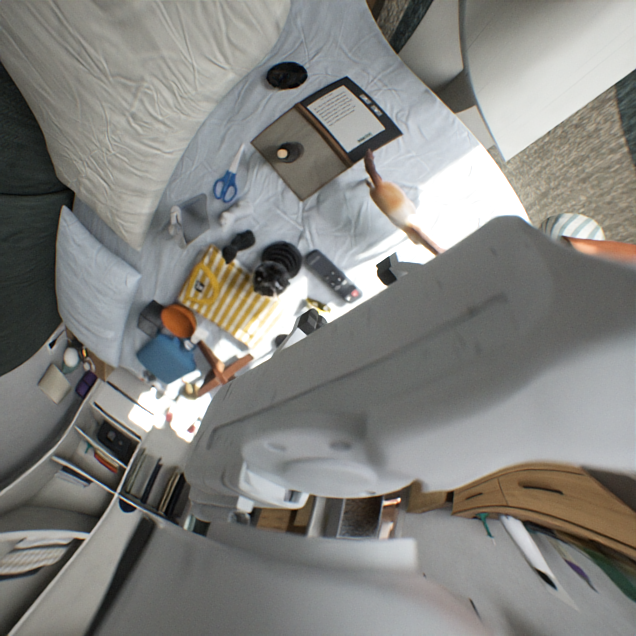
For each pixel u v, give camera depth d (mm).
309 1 278
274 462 80
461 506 1373
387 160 445
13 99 400
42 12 276
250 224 587
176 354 874
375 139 414
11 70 343
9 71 348
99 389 1803
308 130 435
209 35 257
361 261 589
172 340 851
